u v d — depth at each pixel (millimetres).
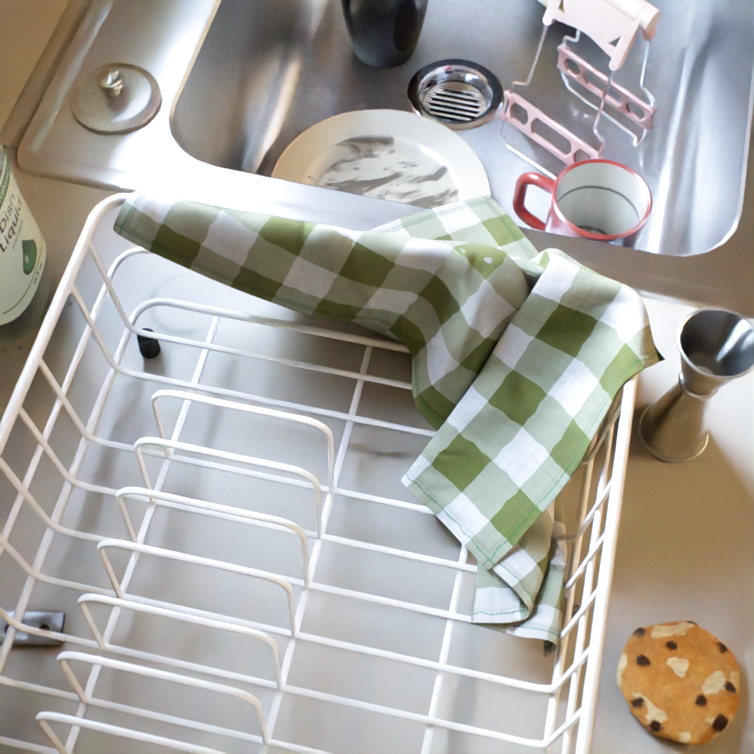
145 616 669
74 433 727
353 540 669
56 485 709
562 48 1052
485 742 636
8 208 687
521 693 649
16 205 700
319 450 722
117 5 908
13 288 715
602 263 791
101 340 692
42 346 614
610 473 716
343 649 660
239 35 972
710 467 719
